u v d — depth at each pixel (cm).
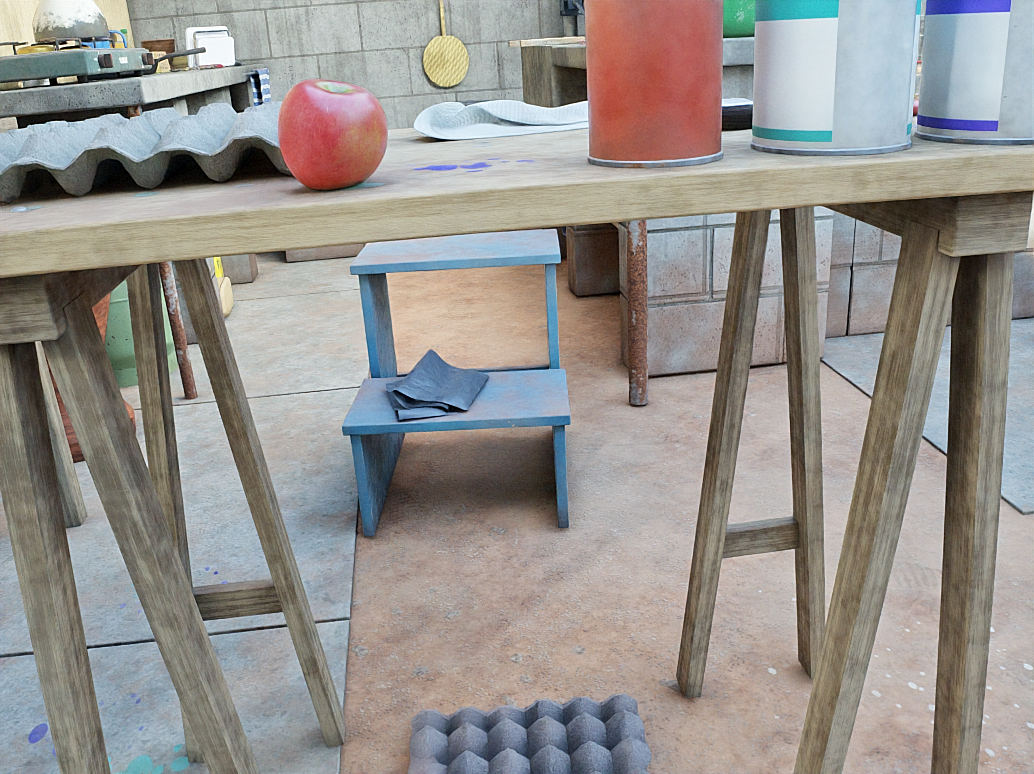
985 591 73.9
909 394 65.9
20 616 144.1
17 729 118.7
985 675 77.5
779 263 222.1
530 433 202.7
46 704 66.3
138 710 121.5
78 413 58.4
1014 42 56.2
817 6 54.4
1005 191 57.0
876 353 235.1
